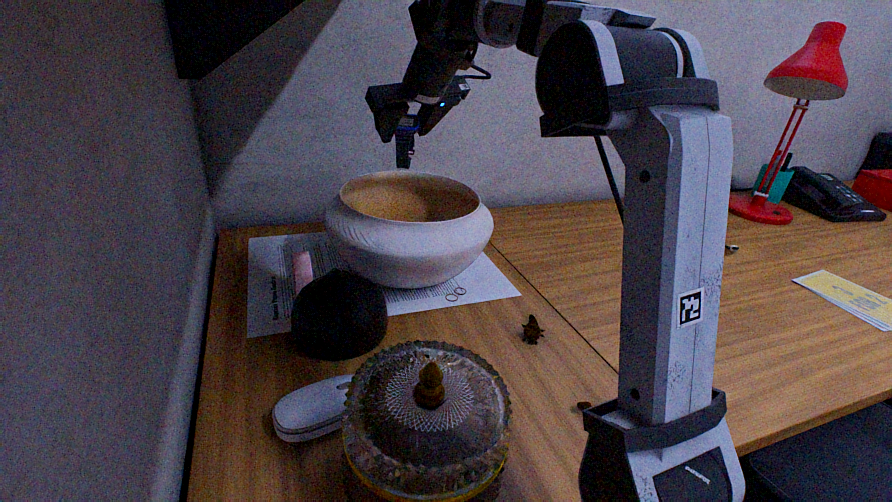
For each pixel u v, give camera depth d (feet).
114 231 1.036
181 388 1.515
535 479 1.443
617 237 3.181
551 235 3.118
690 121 0.790
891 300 2.666
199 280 2.073
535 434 1.601
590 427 0.972
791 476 2.555
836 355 2.163
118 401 0.953
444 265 2.096
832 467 2.600
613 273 2.706
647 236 0.855
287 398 1.545
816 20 3.847
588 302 2.398
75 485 0.733
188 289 1.803
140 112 1.365
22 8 0.724
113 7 1.206
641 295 0.886
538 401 1.742
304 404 1.508
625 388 0.957
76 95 0.902
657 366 0.874
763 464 2.636
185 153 2.057
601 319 2.268
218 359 1.800
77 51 0.930
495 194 3.471
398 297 2.289
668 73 0.917
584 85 0.872
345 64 2.647
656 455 0.911
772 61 3.882
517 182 3.494
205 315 2.135
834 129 4.644
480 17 1.306
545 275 2.617
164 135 1.661
